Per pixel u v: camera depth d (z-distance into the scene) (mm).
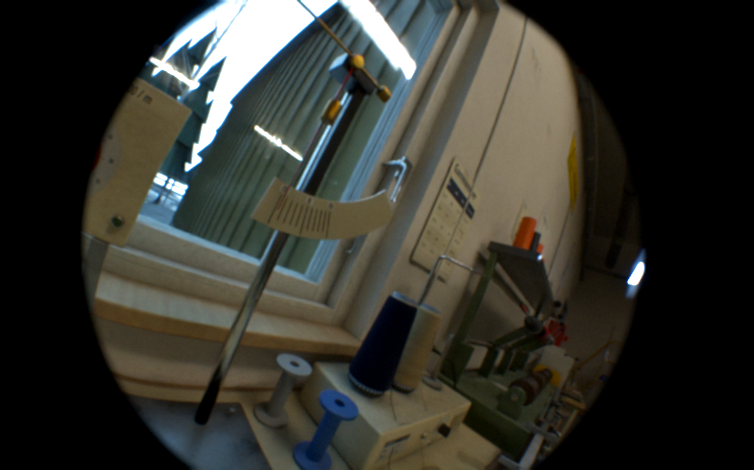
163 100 208
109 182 195
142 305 279
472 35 722
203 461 216
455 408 515
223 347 275
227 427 286
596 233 5937
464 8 714
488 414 663
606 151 3455
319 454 312
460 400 572
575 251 3501
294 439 346
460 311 950
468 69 683
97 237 197
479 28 717
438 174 644
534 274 914
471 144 720
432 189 643
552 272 2289
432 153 659
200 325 319
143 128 204
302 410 425
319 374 440
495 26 682
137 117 197
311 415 416
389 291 626
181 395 317
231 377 400
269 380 453
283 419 371
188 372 350
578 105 1761
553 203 1643
